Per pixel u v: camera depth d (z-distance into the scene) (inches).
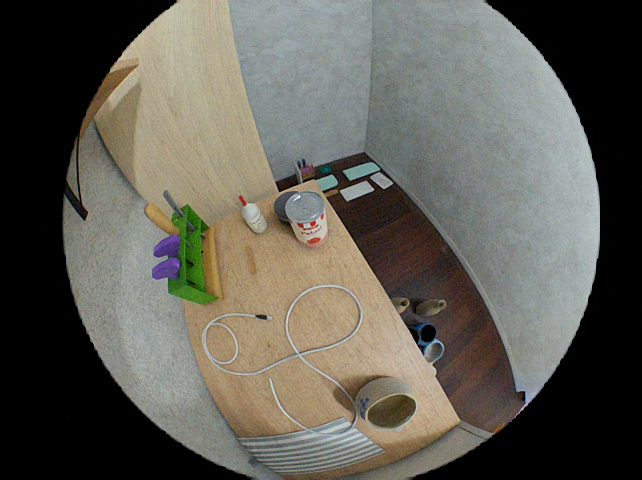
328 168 71.55
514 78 8.61
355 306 12.32
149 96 4.65
